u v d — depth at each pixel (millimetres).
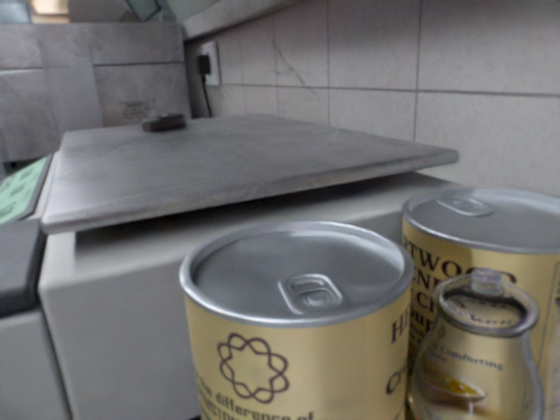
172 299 189
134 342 187
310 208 236
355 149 277
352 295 133
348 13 437
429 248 175
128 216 186
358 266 152
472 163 328
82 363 180
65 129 910
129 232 214
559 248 151
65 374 178
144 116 970
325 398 123
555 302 159
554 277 155
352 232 179
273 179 214
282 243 176
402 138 396
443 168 356
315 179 221
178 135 382
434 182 273
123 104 944
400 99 389
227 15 703
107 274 174
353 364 122
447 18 325
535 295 158
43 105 881
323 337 117
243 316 117
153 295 185
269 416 126
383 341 127
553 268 154
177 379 202
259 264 158
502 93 294
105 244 200
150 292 184
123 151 315
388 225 231
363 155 258
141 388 195
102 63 905
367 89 431
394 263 153
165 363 196
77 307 172
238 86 782
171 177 228
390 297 123
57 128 903
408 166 245
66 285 168
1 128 861
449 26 324
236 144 320
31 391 174
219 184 209
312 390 122
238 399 129
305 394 122
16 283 166
